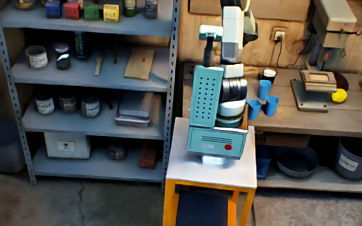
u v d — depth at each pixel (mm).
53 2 2158
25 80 2370
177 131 2221
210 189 3005
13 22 2138
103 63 2507
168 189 2055
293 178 2896
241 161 2093
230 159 2099
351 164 2805
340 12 2124
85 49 2491
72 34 2644
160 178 2881
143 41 2661
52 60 2500
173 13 2080
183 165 2052
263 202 2949
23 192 2889
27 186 2928
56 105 2762
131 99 2783
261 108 2451
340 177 2927
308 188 2847
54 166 2902
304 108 2438
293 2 2444
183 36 2631
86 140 2843
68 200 2865
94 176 2871
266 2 2450
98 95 2860
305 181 2883
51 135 2804
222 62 1826
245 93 1852
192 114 1864
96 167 2918
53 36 2657
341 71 2764
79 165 2922
